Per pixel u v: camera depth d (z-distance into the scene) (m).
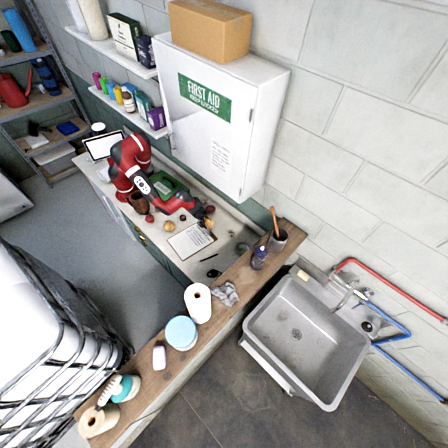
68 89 2.772
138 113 1.688
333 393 1.259
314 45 0.784
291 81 0.907
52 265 2.541
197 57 0.917
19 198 2.764
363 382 2.023
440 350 1.194
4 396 1.032
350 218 1.095
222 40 0.823
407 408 1.773
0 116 2.415
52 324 1.171
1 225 2.808
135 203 1.706
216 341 1.744
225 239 1.725
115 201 1.895
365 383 2.005
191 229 1.758
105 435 0.844
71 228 2.817
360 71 0.738
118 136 1.519
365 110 0.790
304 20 0.764
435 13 0.575
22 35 2.189
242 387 1.970
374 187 0.925
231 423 1.836
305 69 0.850
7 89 2.378
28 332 1.108
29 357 1.067
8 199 2.689
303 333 1.691
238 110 0.907
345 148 0.918
